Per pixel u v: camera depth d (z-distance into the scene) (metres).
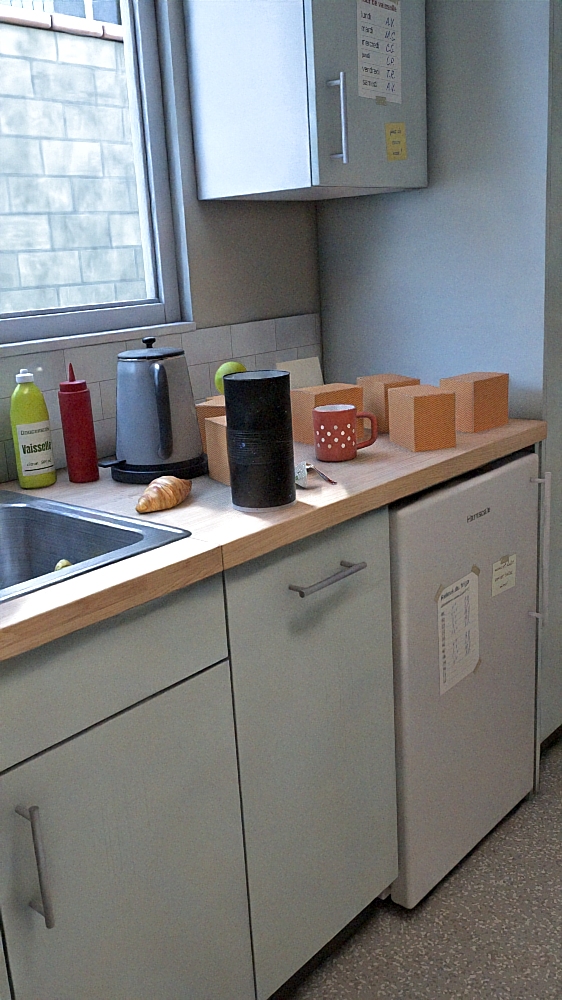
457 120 1.928
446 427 1.719
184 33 1.848
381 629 1.592
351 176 1.788
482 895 1.867
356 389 1.841
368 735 1.605
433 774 1.768
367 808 1.633
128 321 1.880
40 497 1.539
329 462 1.671
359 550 1.511
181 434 1.592
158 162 1.885
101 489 1.570
